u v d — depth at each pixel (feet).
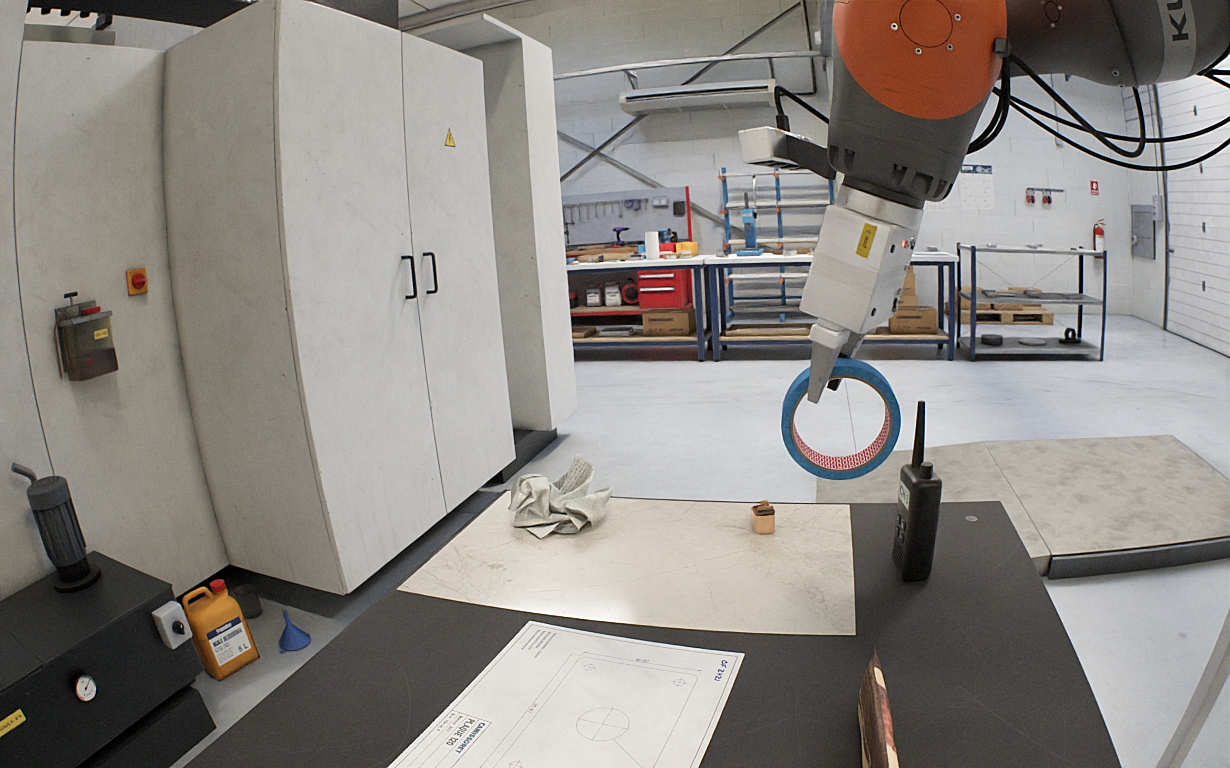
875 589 2.024
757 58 22.881
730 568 2.286
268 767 1.289
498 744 1.457
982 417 11.617
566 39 26.237
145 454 5.734
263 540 6.463
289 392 5.822
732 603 2.057
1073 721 1.184
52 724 2.894
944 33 1.125
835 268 1.443
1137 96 1.210
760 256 17.663
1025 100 21.341
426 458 7.789
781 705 1.533
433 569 2.400
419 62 7.359
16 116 3.825
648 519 2.750
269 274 5.598
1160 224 18.337
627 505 2.907
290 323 5.645
